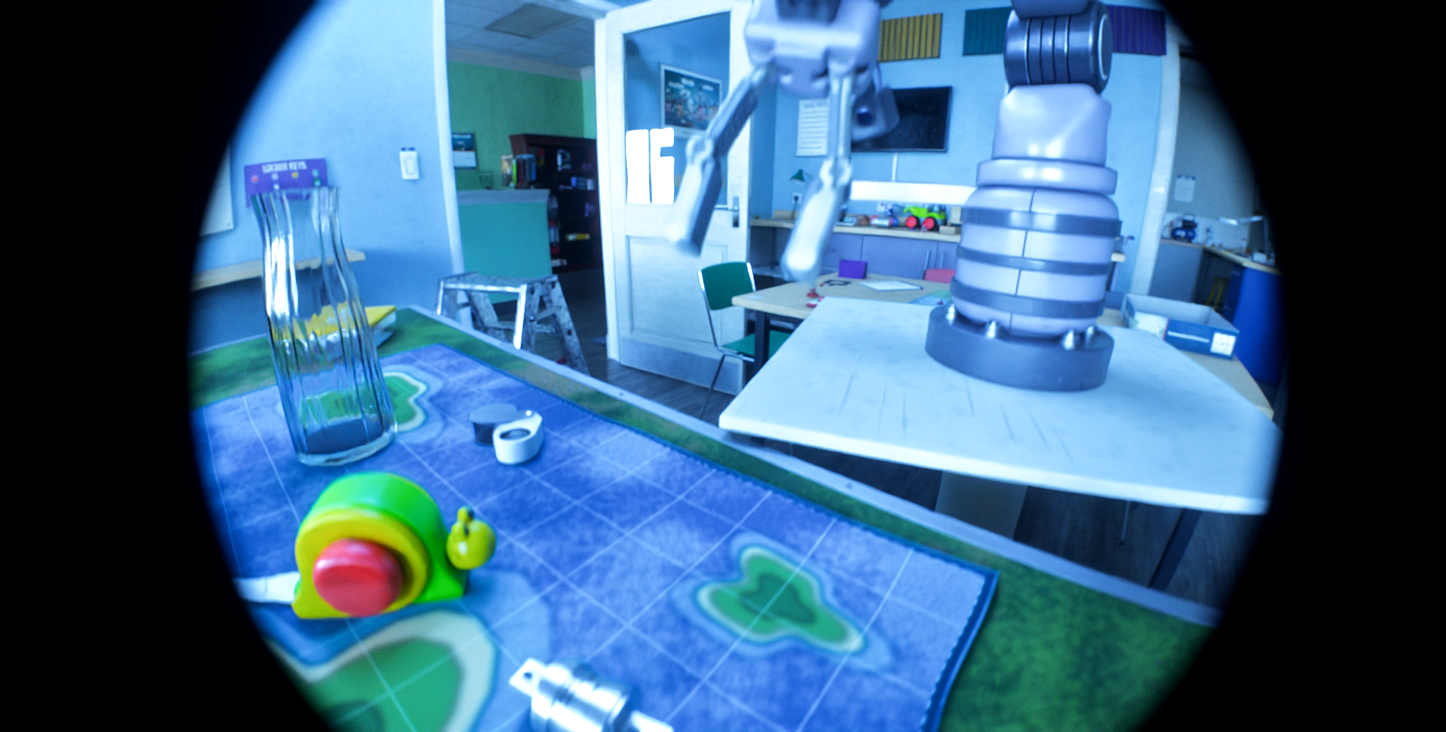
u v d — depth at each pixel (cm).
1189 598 125.6
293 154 157.1
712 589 24.5
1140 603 22.8
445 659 19.5
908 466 204.8
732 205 239.7
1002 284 47.2
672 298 277.5
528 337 176.8
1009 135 45.9
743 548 27.6
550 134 629.5
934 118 311.5
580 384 50.8
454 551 22.2
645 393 272.4
